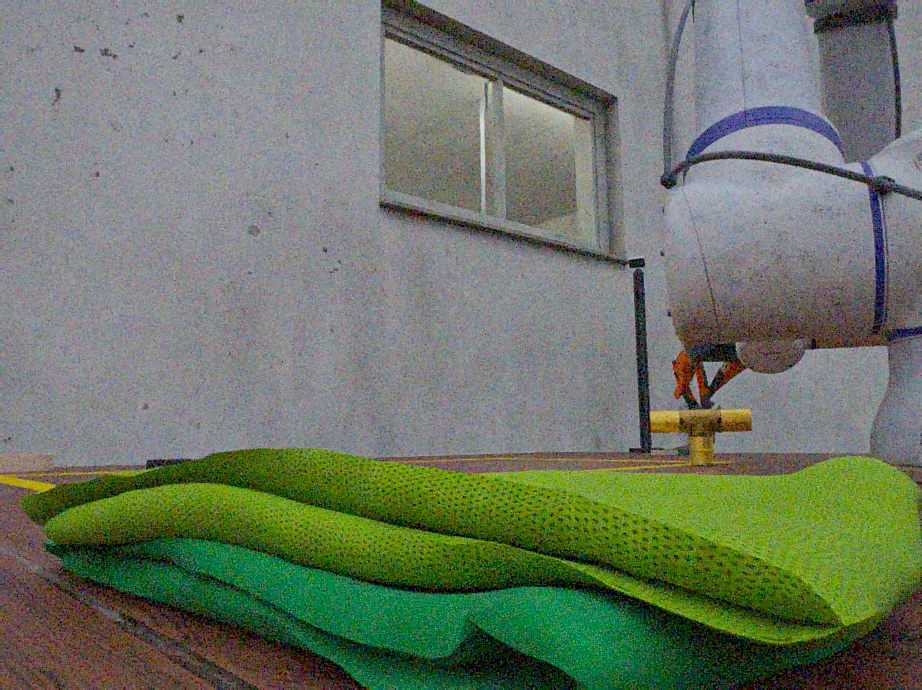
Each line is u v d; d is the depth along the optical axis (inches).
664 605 3.73
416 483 5.00
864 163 24.81
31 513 8.12
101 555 8.24
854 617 3.24
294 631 5.02
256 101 63.01
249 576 5.61
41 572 8.76
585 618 3.68
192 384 56.73
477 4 82.63
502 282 80.34
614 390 91.25
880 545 5.25
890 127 39.19
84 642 5.69
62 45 53.02
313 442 63.07
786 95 28.58
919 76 81.81
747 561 3.55
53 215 51.46
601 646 3.53
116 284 53.80
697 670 3.80
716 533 3.76
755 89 29.01
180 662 5.17
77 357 51.52
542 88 92.52
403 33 78.72
